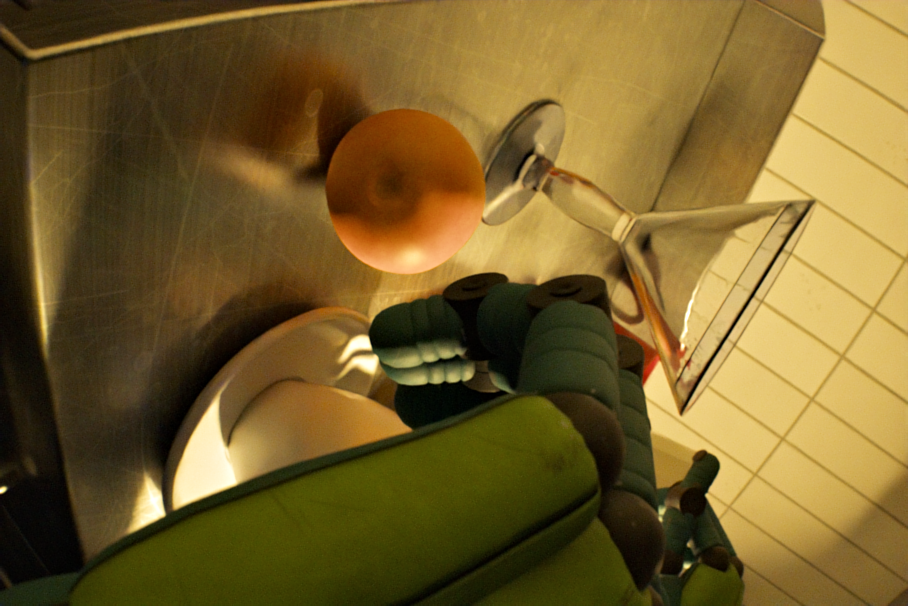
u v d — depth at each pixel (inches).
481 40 13.93
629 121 23.51
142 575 2.63
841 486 32.30
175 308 11.22
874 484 31.20
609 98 20.98
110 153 8.46
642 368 5.54
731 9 25.70
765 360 32.63
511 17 14.27
